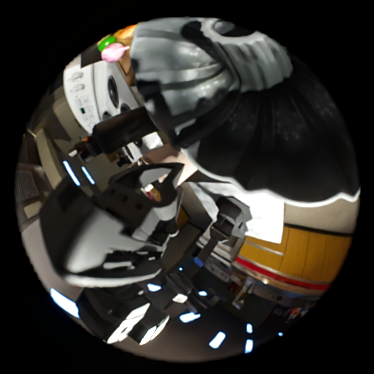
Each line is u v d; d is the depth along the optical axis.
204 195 0.561
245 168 0.085
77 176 2.398
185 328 0.771
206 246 0.350
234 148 0.110
